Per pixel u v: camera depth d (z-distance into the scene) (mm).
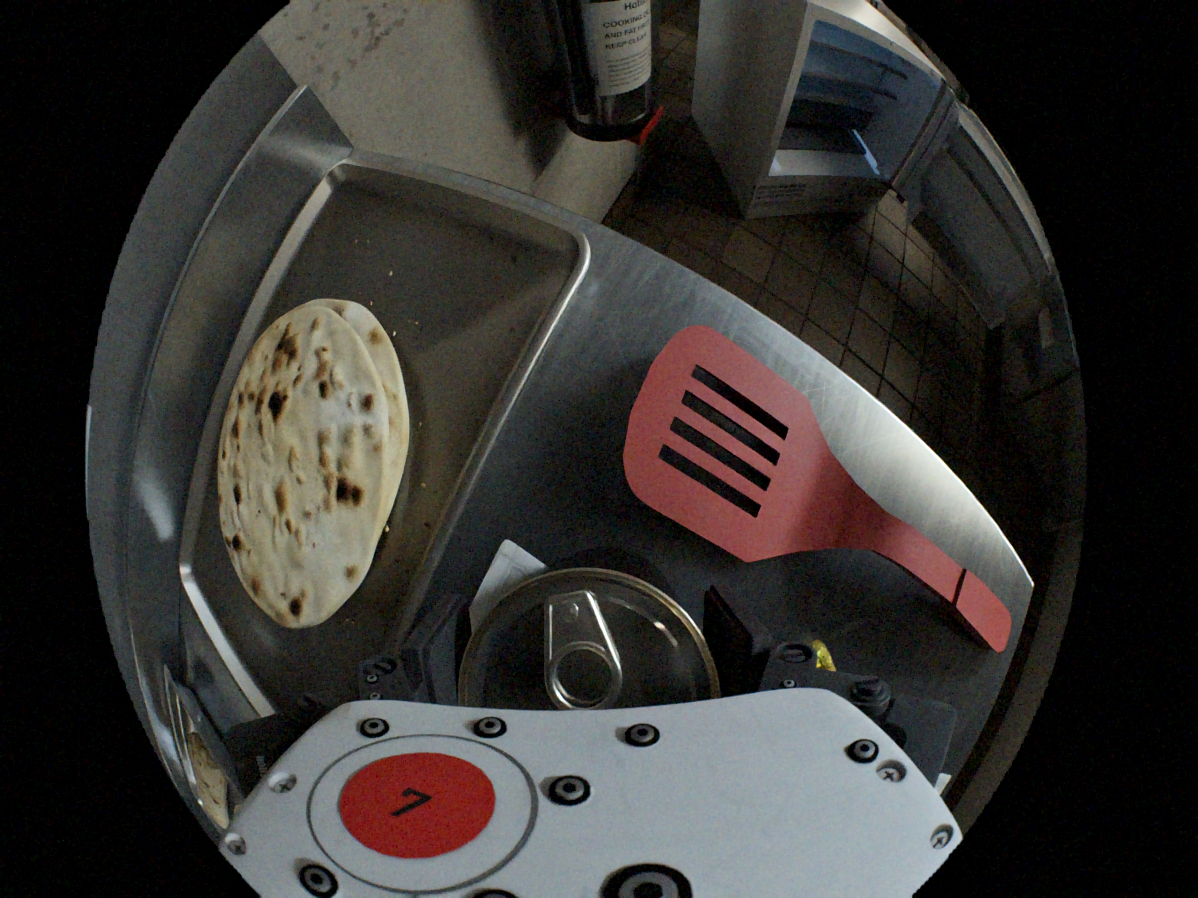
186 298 180
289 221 254
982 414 993
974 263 787
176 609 244
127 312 122
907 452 200
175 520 234
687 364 199
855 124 900
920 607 188
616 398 222
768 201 1065
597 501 218
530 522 220
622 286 229
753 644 89
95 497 104
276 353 223
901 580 192
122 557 166
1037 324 558
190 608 247
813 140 950
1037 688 443
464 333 235
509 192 246
